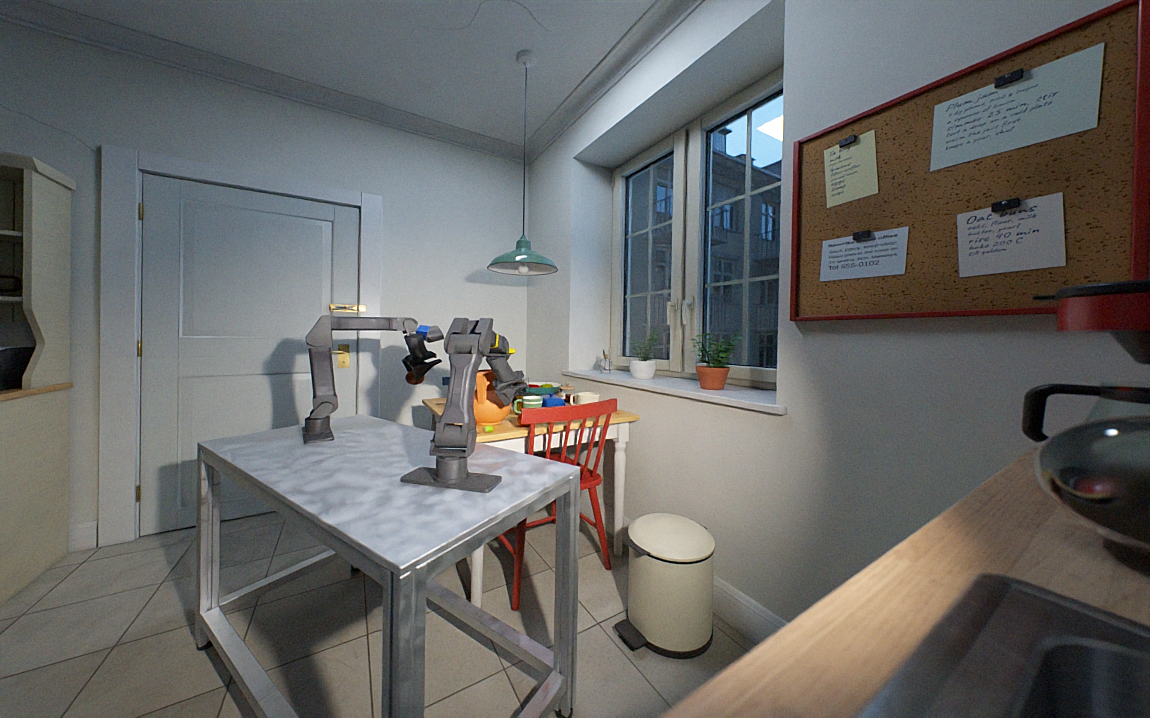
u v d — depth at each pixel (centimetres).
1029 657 20.6
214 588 100.2
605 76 163.9
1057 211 60.0
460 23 138.8
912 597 25.5
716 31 118.2
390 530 55.6
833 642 21.7
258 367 171.8
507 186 233.7
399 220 201.7
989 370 67.1
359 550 52.1
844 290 85.7
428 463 84.8
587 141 182.0
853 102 85.7
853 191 84.3
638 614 103.7
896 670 19.6
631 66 152.4
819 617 23.6
